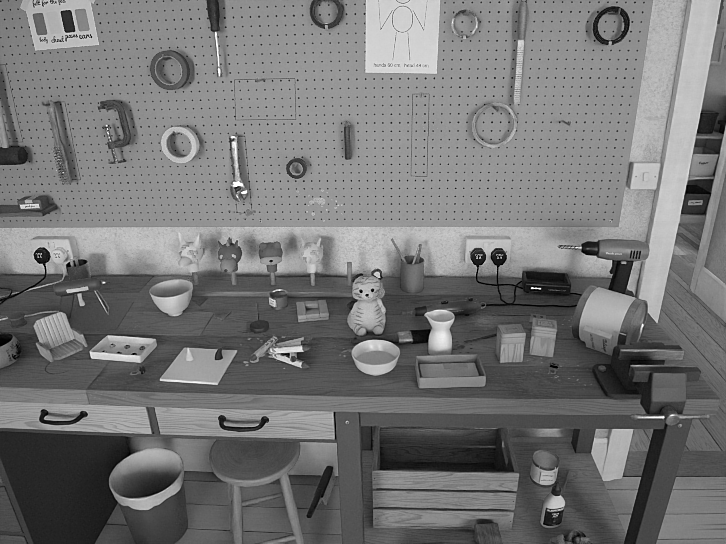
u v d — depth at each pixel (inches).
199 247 70.38
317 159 69.63
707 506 82.19
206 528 80.92
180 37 64.60
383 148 68.66
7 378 54.68
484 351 58.03
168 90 67.13
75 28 64.65
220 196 72.22
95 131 69.58
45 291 73.23
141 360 57.05
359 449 56.38
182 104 67.72
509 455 68.65
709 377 112.65
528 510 72.04
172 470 81.15
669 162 67.35
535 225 71.58
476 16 60.91
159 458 81.08
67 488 71.90
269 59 65.13
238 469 67.05
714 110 196.76
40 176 72.34
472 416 54.49
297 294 70.23
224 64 65.60
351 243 74.92
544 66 63.85
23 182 72.79
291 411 54.64
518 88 63.77
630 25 61.55
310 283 72.41
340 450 56.54
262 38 64.23
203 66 65.81
